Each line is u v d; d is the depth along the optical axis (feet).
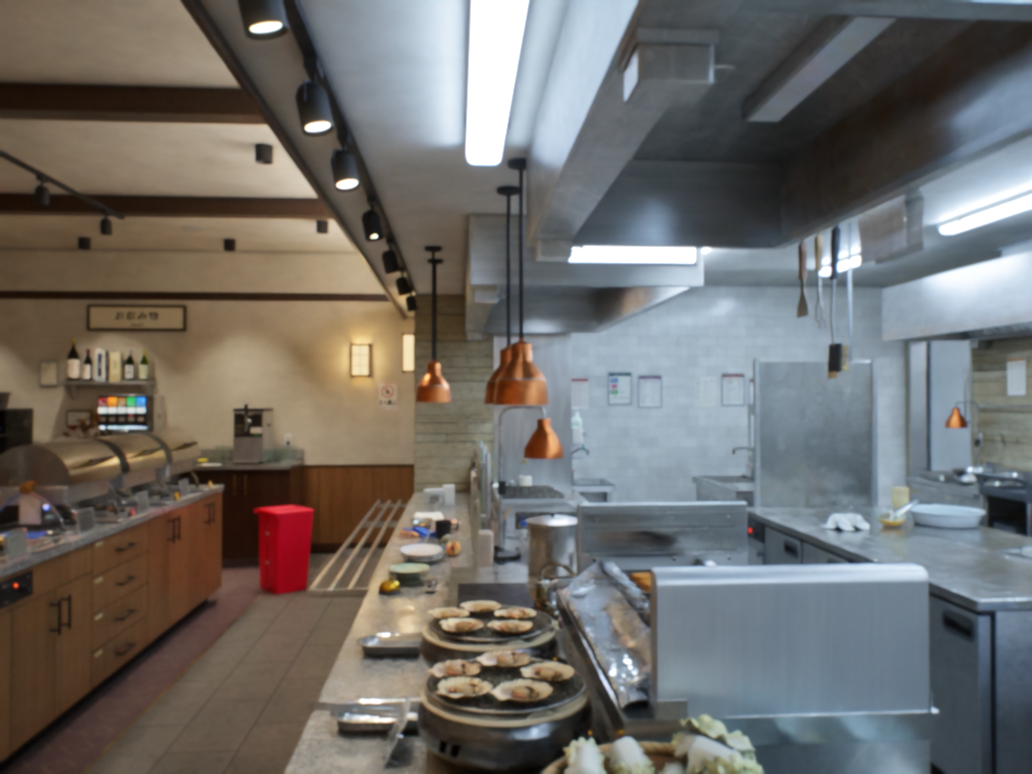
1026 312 17.706
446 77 6.719
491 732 4.749
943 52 5.976
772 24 5.667
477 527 14.594
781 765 4.593
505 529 12.941
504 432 20.916
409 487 26.427
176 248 25.758
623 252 11.696
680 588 4.516
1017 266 17.991
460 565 11.620
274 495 24.109
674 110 7.364
